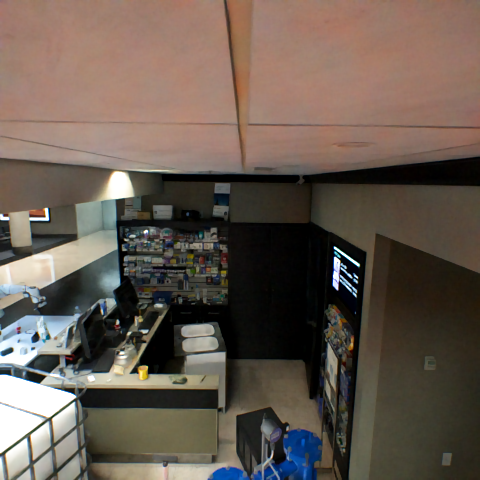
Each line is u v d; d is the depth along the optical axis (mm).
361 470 2843
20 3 203
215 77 343
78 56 289
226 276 5300
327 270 3804
